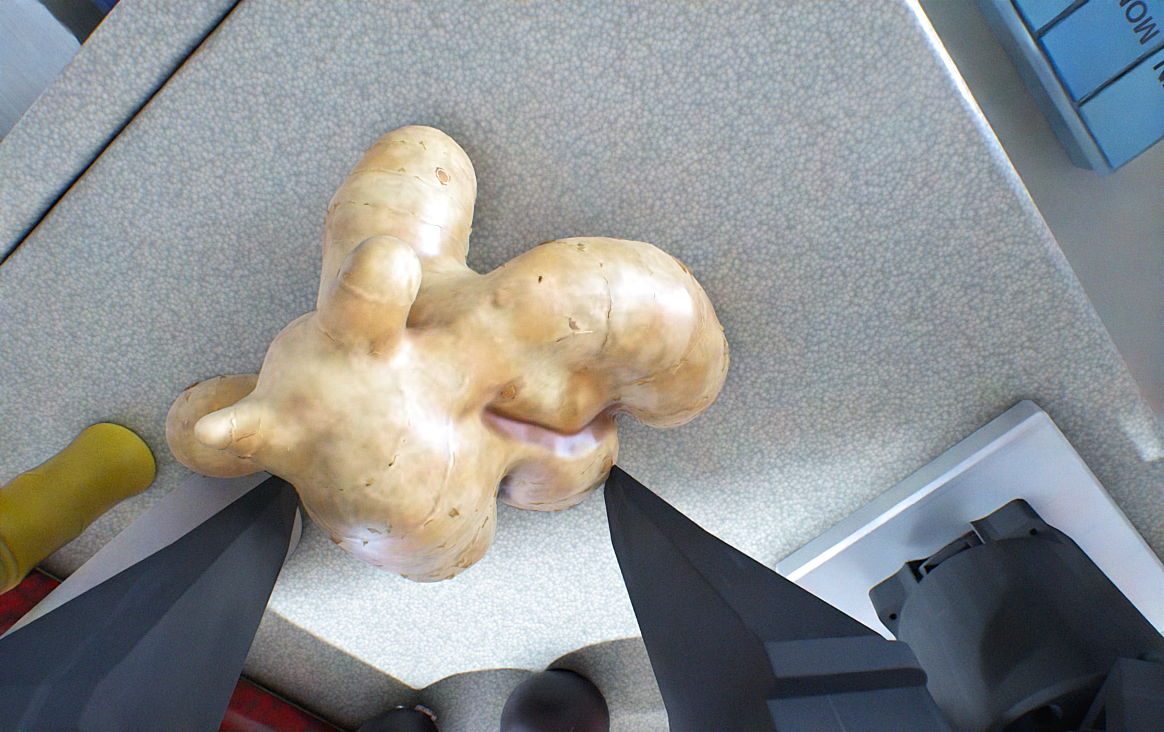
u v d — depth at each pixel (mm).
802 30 166
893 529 202
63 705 84
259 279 198
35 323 208
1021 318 188
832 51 167
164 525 186
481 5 168
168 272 199
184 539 122
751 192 181
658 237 186
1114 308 285
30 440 224
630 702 248
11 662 89
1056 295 185
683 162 179
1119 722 122
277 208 190
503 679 248
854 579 209
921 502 198
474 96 176
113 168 189
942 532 201
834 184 178
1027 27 250
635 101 174
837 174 177
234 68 177
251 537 132
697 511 217
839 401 200
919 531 201
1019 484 194
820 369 197
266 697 250
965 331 190
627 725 252
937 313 189
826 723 104
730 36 167
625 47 170
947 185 177
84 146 187
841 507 213
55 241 198
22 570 177
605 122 177
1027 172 268
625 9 167
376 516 127
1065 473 192
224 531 126
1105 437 199
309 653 249
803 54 168
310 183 187
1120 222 272
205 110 182
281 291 199
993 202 177
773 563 222
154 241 196
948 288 186
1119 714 123
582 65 172
